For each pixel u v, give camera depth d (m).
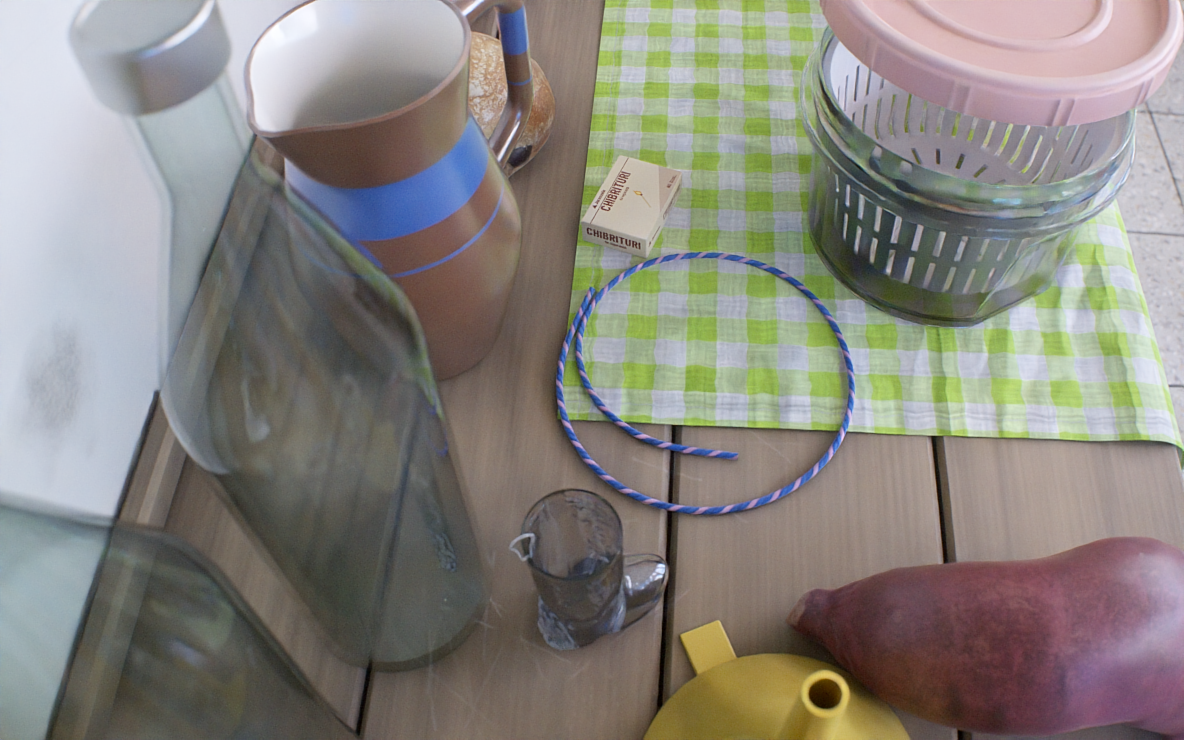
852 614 0.393
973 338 0.511
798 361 0.507
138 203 0.467
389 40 0.432
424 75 0.441
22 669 0.383
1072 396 0.489
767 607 0.439
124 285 0.458
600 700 0.420
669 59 0.639
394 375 0.501
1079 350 0.503
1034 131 0.534
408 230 0.416
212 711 0.422
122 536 0.445
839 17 0.415
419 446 0.491
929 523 0.457
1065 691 0.343
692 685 0.405
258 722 0.419
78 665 0.411
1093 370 0.496
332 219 0.413
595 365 0.511
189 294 0.525
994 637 0.351
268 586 0.454
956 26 0.405
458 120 0.402
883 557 0.449
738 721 0.362
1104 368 0.495
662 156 0.591
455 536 0.464
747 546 0.456
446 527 0.467
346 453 0.491
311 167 0.390
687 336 0.518
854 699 0.385
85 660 0.412
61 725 0.397
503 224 0.452
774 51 0.639
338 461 0.489
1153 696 0.351
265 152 0.578
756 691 0.377
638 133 0.602
